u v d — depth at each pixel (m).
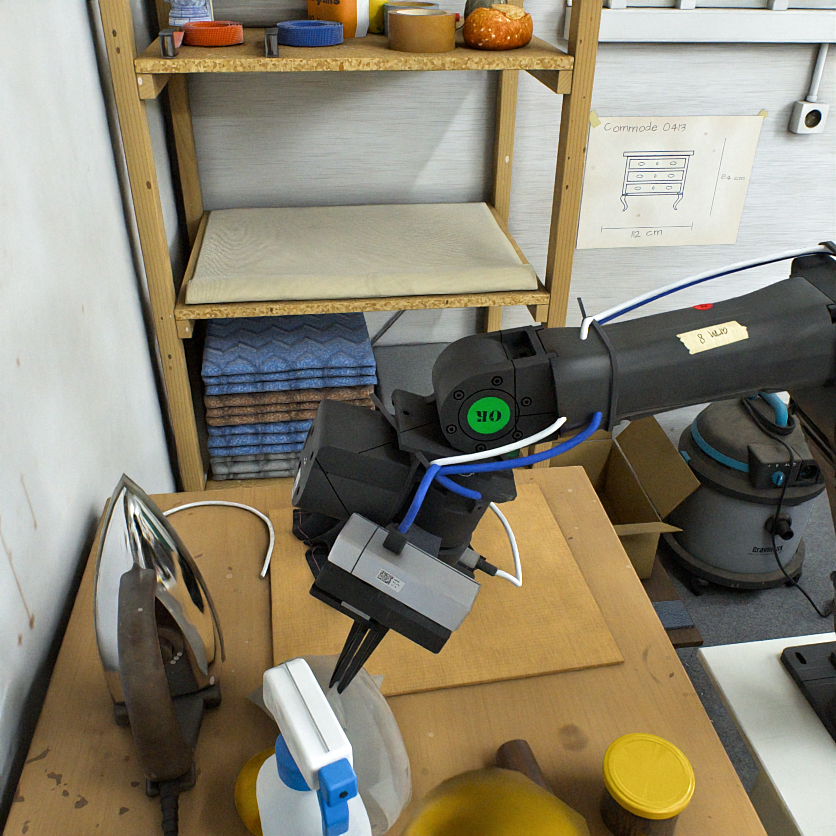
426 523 0.528
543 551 0.914
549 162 1.813
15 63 0.819
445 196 1.823
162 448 1.445
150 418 1.361
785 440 1.853
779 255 0.521
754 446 1.841
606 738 0.714
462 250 1.559
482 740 0.711
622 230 1.921
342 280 1.376
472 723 0.726
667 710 0.740
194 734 0.689
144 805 0.654
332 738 0.408
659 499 1.876
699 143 1.833
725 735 1.708
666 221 1.923
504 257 1.525
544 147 1.793
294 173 1.752
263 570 0.881
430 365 1.844
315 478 0.495
